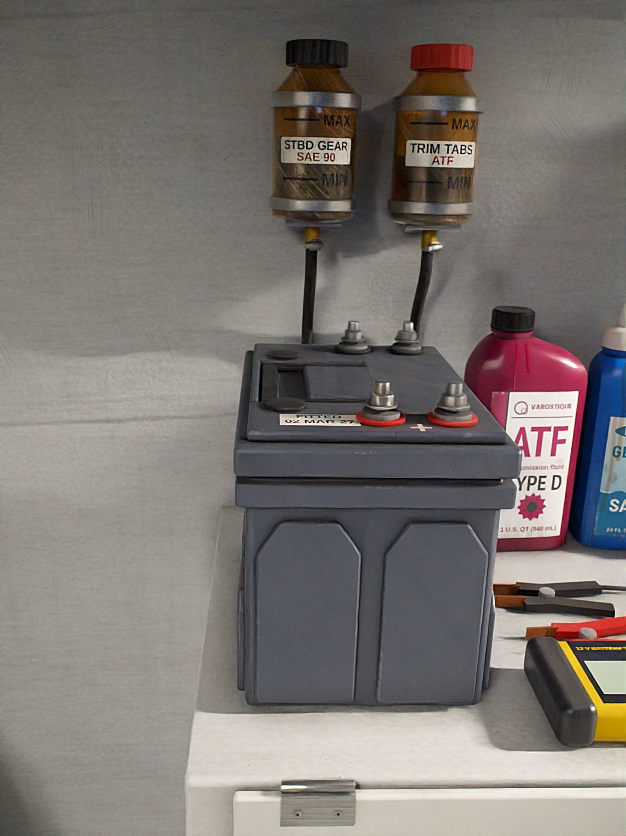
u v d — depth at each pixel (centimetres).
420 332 82.4
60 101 74.3
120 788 97.9
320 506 50.4
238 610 54.0
